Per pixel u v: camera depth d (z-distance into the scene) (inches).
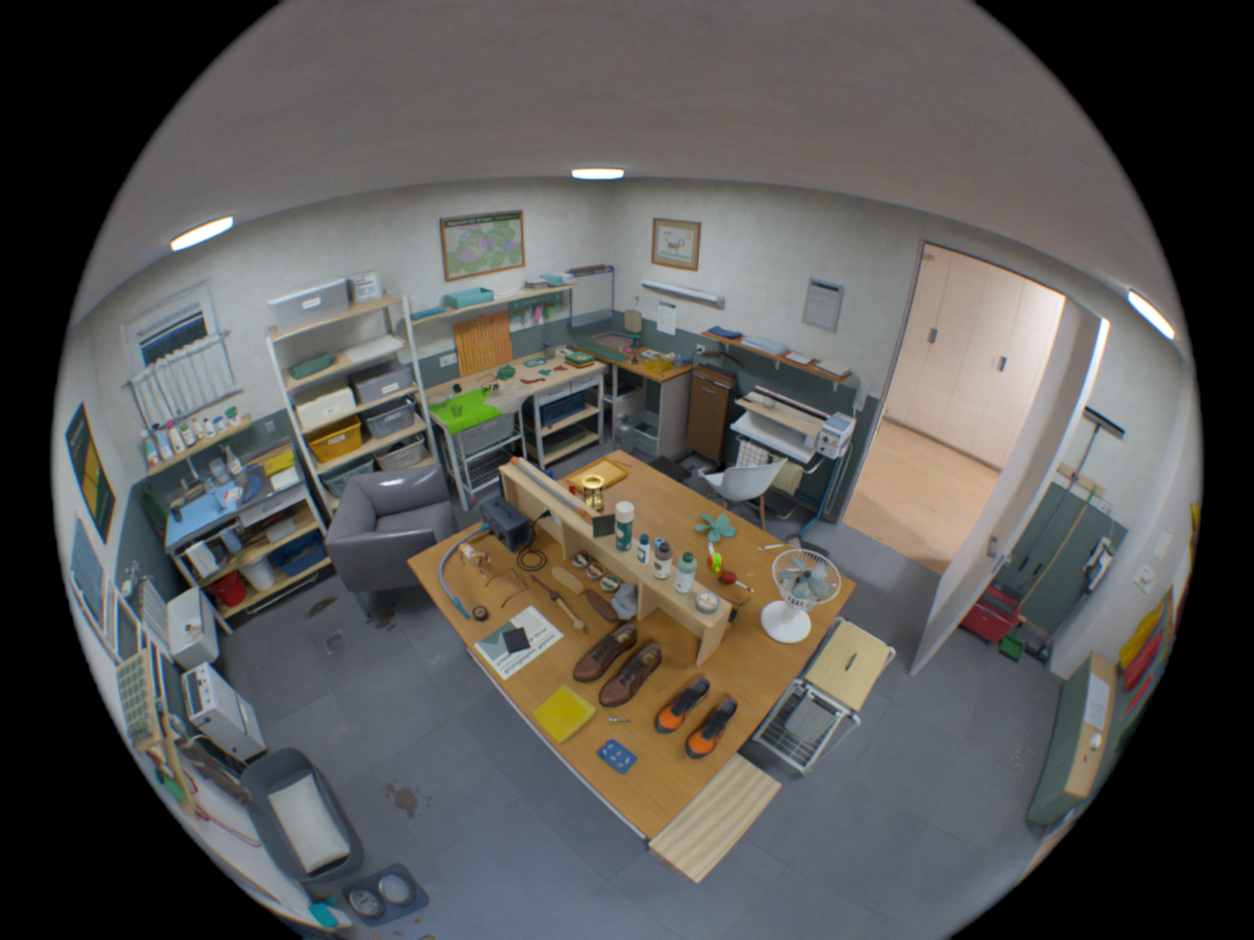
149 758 20.13
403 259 109.15
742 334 134.11
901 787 65.63
